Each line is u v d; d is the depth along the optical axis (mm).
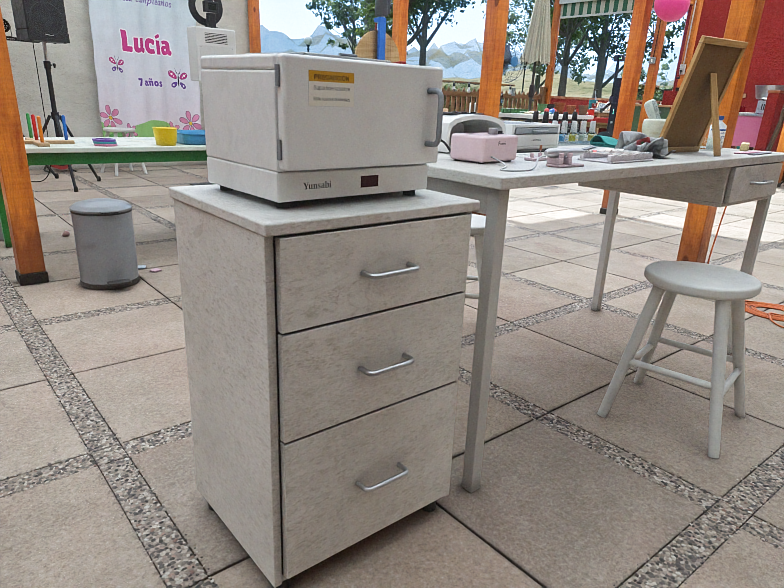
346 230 938
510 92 10048
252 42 7058
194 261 1096
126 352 2084
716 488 1481
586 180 1321
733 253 3889
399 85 1000
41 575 1139
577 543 1274
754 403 1917
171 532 1255
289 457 992
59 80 6045
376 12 5695
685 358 2234
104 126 6336
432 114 1067
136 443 1560
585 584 1168
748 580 1201
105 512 1307
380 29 3909
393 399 1116
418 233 1038
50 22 4807
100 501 1341
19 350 2067
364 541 1252
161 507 1331
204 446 1240
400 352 1093
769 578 1209
